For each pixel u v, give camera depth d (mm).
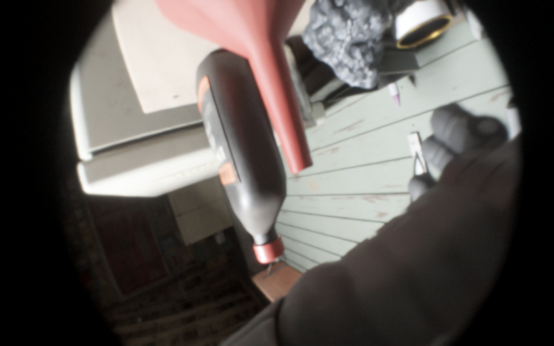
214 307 3062
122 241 2985
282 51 111
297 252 1250
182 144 383
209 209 2548
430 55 388
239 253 3108
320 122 559
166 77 205
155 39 147
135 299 2892
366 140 587
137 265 3046
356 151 633
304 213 1022
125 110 340
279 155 214
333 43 164
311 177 873
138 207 3142
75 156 2200
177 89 239
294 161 114
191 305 3182
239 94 197
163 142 367
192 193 2474
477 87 334
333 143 716
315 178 852
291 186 1057
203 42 176
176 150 377
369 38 163
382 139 543
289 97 111
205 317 2658
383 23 146
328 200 822
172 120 379
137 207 3135
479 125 56
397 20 167
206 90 196
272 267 1457
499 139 50
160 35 146
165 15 114
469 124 59
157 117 366
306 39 181
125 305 2870
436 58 382
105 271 2738
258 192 200
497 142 50
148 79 195
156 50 160
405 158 503
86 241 2721
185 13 103
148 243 3169
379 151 566
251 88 204
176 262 3185
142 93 214
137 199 3165
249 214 214
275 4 98
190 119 395
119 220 3001
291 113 111
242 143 195
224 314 2753
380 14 141
